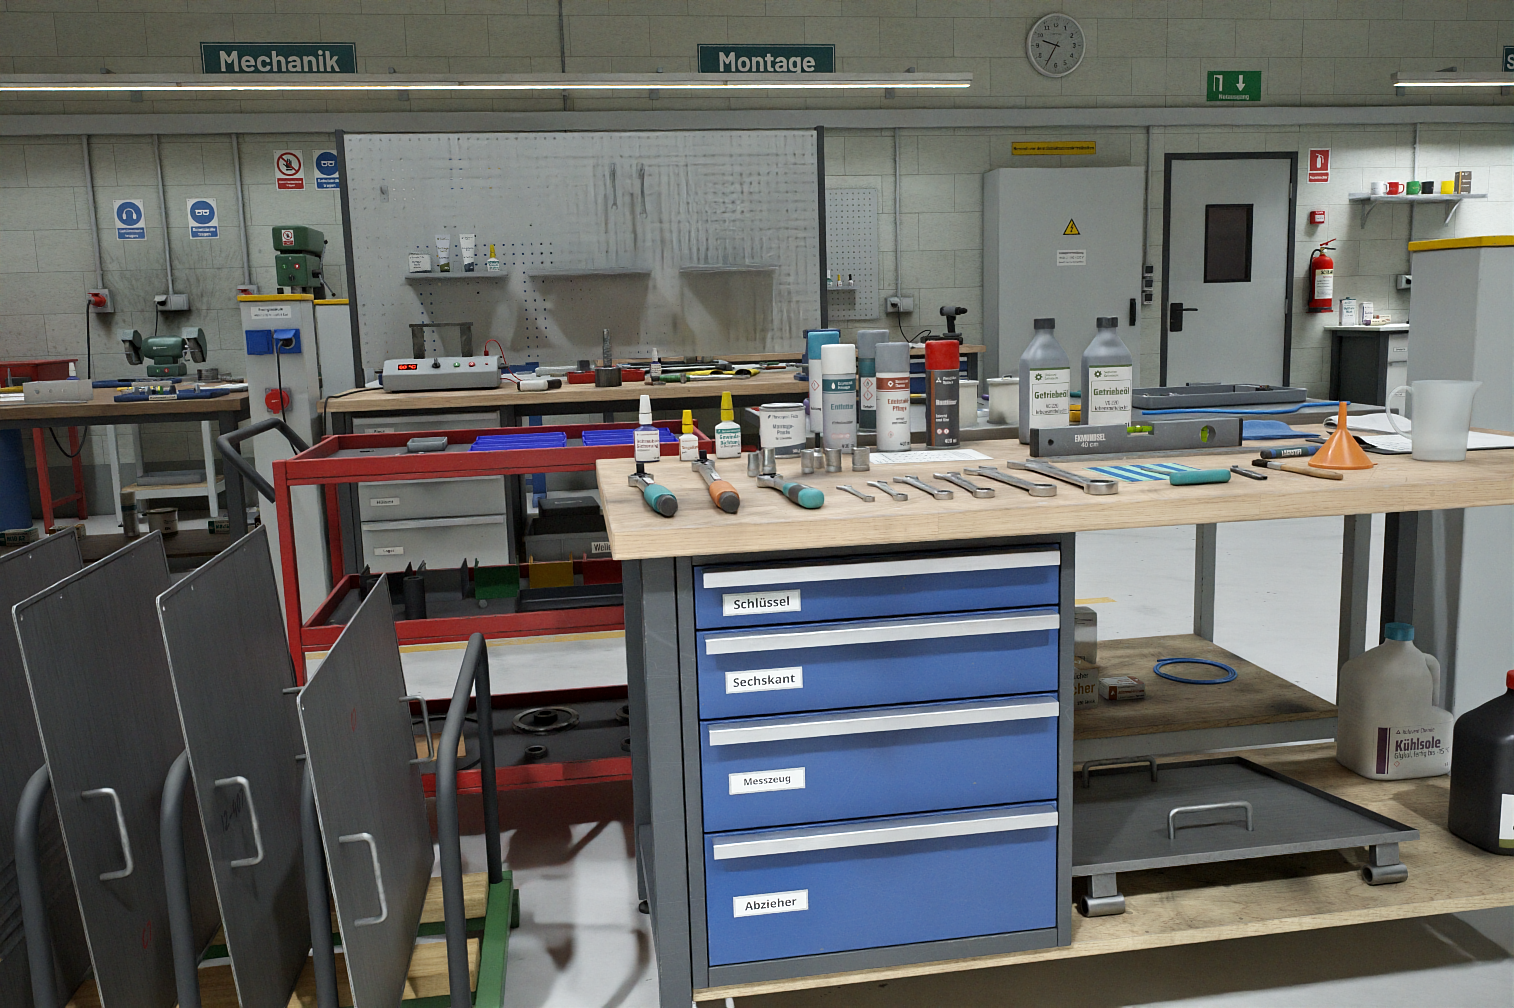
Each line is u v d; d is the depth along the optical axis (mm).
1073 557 1658
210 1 7097
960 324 8098
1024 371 2232
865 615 1624
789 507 1630
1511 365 2414
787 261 5029
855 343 8005
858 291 7936
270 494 2377
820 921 1680
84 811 1599
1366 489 1657
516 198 4822
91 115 7033
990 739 1680
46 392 4175
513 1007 2000
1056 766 1702
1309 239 8402
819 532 1544
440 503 4289
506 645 4202
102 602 1752
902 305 7955
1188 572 4985
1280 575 4882
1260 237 8356
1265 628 4118
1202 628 3246
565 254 4884
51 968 1499
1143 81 8050
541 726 2846
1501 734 1965
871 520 1553
